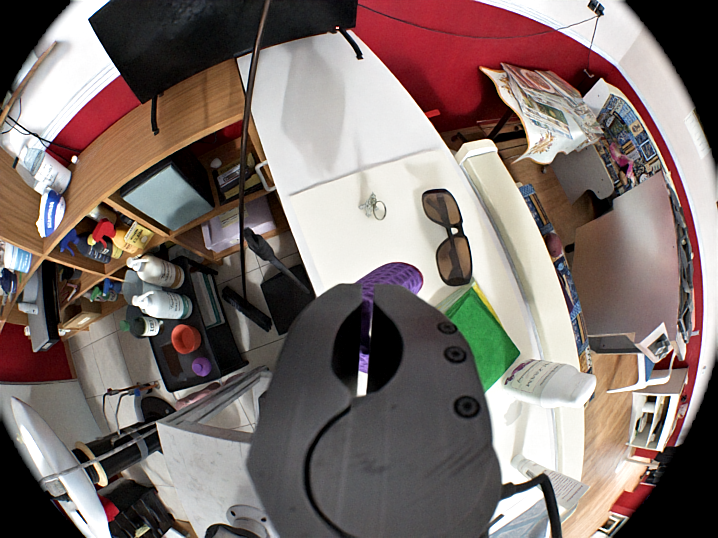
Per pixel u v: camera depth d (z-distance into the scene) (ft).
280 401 0.210
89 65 0.731
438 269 1.148
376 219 1.291
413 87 2.908
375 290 0.421
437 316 0.333
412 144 1.409
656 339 1.314
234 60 1.555
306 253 1.255
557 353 1.124
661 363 2.780
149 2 0.528
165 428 1.079
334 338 0.291
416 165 1.367
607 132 3.271
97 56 0.726
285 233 3.963
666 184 1.272
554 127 2.444
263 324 3.520
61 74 0.521
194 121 1.409
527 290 1.227
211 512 0.952
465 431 0.177
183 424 1.181
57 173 1.074
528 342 1.191
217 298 3.482
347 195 1.311
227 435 1.176
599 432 3.251
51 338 1.701
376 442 0.176
